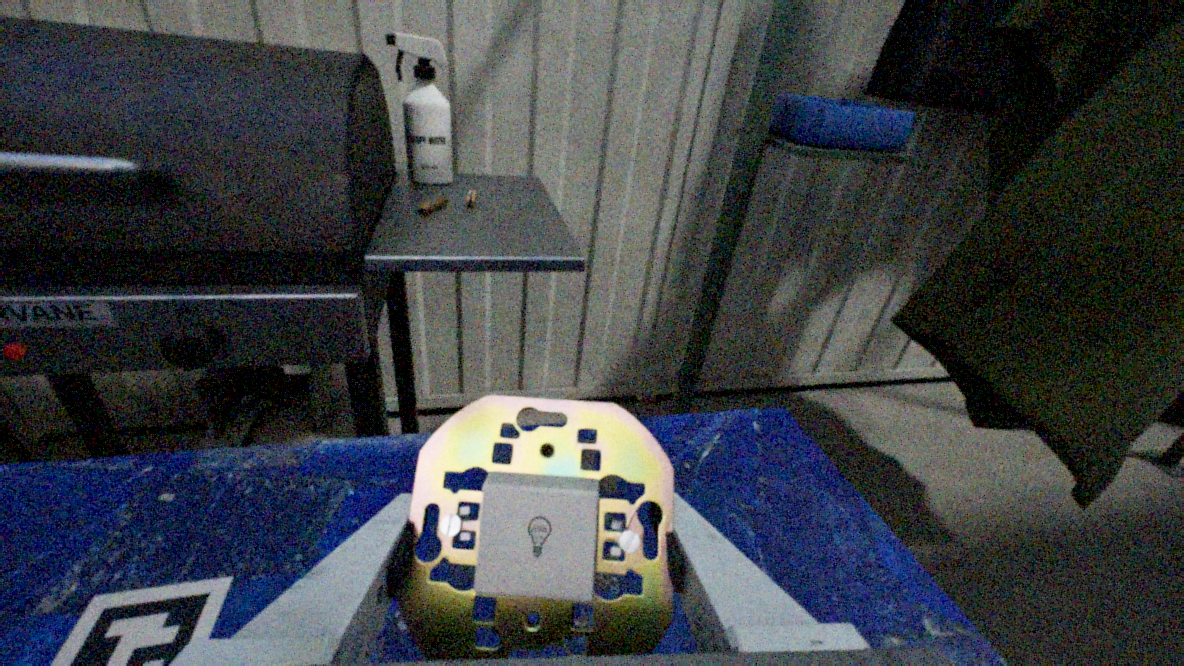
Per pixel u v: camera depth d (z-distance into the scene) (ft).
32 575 1.207
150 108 1.736
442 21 3.518
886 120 2.439
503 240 2.276
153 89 1.760
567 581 0.394
